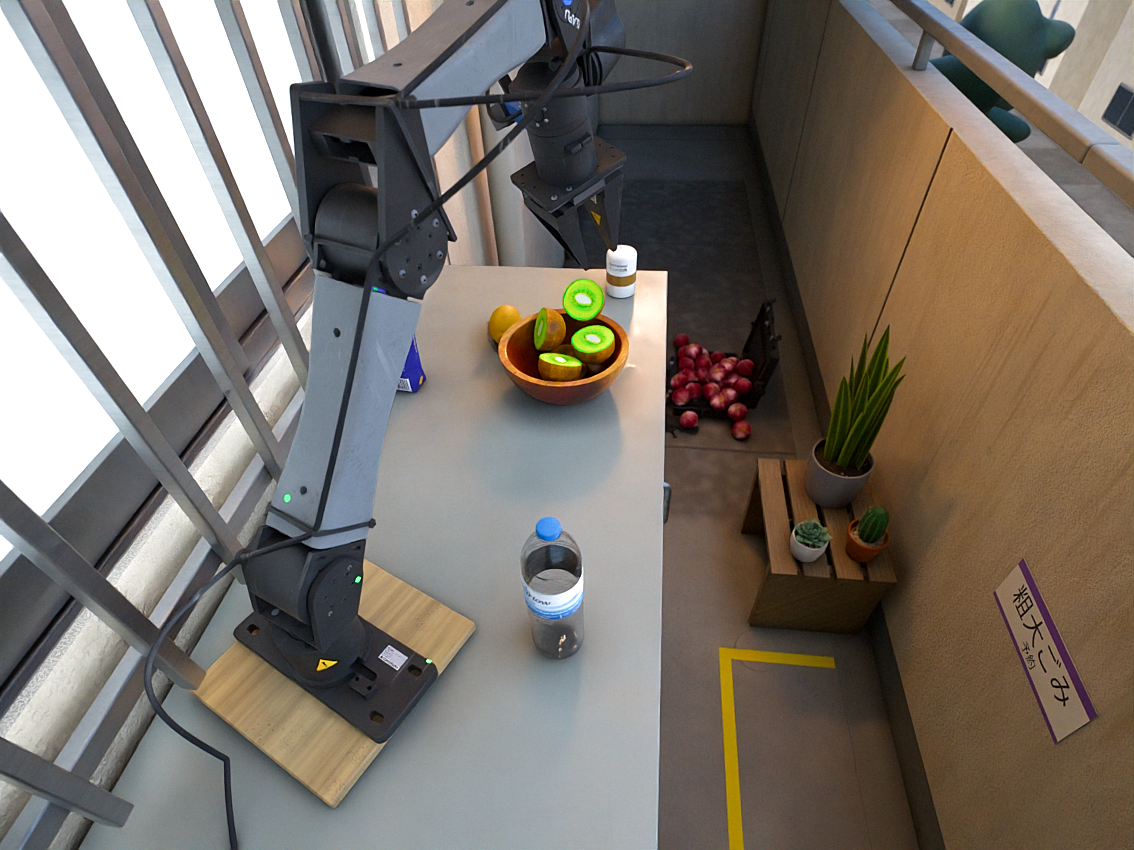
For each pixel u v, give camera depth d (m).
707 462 2.110
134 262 0.550
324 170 0.419
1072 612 0.902
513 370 0.763
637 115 4.419
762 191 3.604
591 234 3.295
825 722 1.497
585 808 0.479
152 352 0.576
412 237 0.417
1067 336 0.948
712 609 1.719
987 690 1.100
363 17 0.872
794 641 1.646
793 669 1.592
